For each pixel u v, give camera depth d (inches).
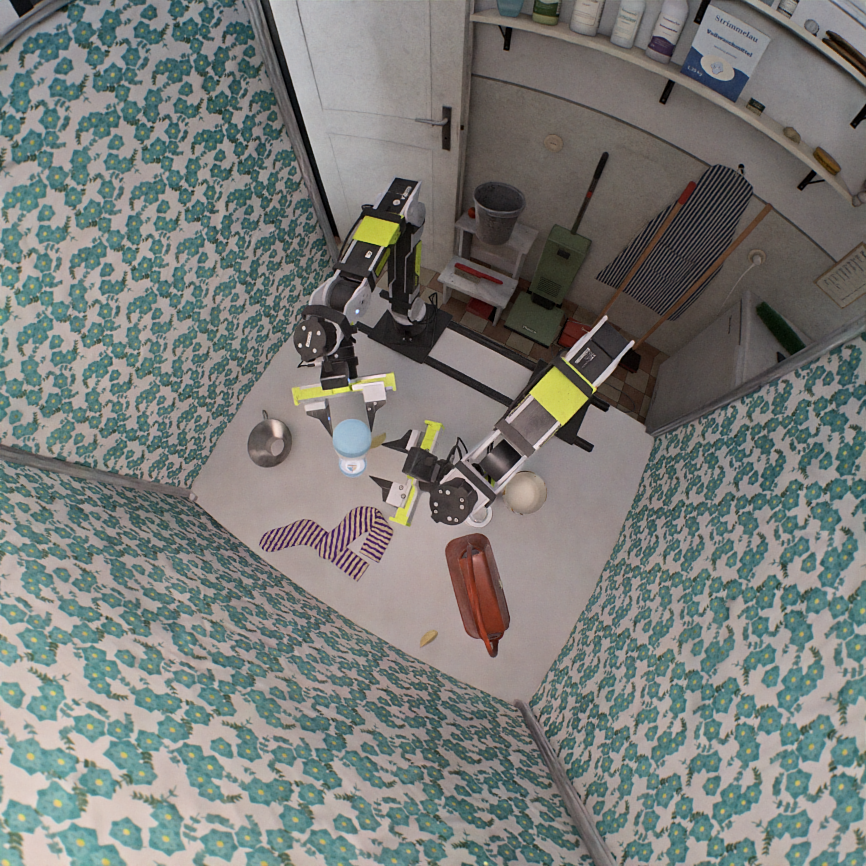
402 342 37.95
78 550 13.38
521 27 24.43
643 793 10.75
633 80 28.42
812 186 24.09
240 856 4.95
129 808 4.28
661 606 20.62
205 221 21.33
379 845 7.84
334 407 37.72
